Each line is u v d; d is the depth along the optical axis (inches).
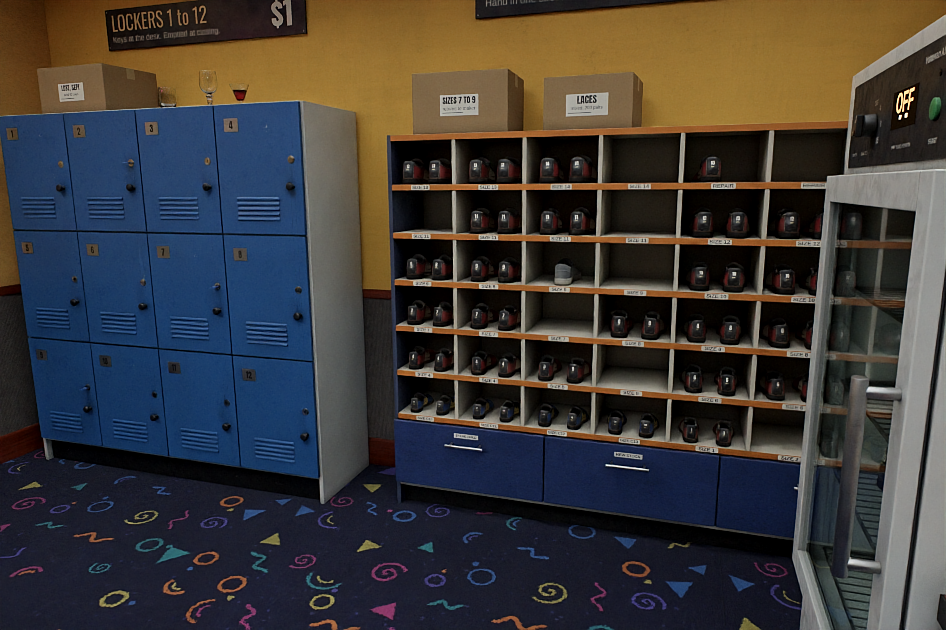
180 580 95.53
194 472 127.92
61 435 134.75
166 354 122.36
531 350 110.26
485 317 108.89
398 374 113.38
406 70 118.25
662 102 106.01
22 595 92.22
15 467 134.58
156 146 114.69
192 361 120.76
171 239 117.28
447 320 110.97
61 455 138.49
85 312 126.70
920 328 33.27
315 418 114.81
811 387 58.81
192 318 118.88
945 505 34.30
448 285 107.55
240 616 87.43
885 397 35.05
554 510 111.13
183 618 87.10
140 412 126.94
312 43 122.92
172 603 90.25
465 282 106.66
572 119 98.28
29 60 137.90
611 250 111.65
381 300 128.10
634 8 104.80
